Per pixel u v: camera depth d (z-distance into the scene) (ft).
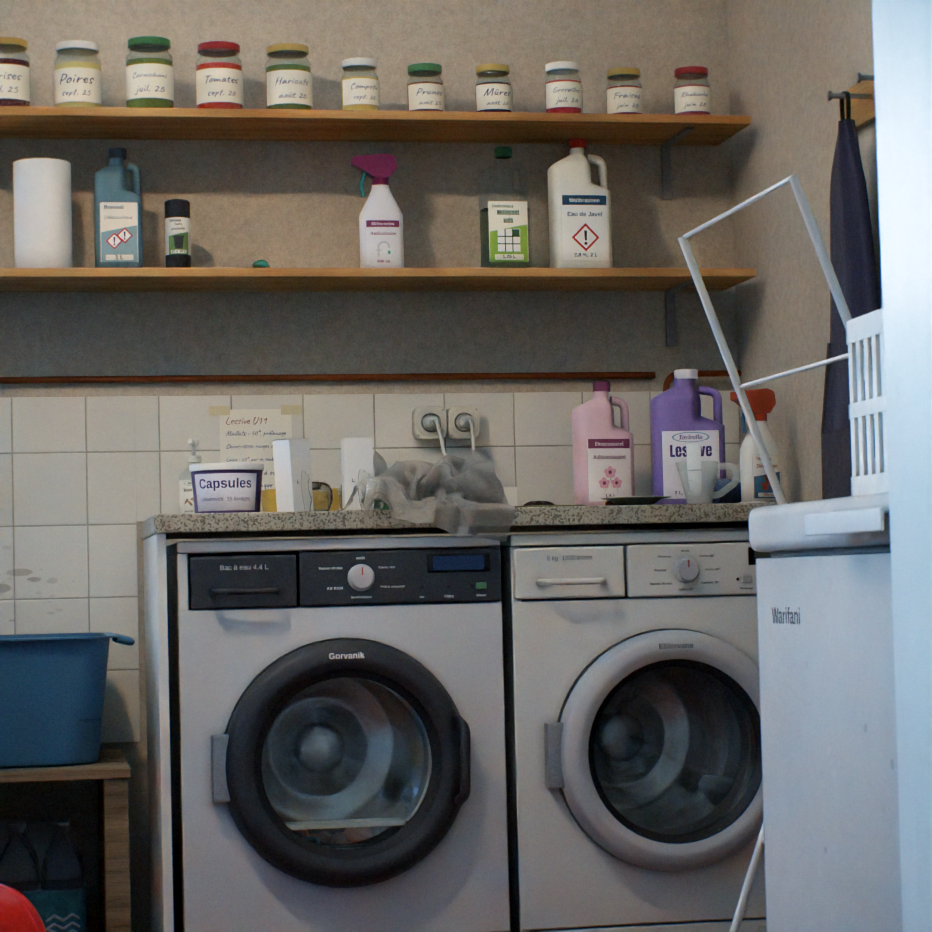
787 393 15.484
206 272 15.106
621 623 14.248
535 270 15.511
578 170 15.788
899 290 5.853
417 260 16.186
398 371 16.121
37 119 15.085
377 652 13.817
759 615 9.491
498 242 15.692
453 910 13.966
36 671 14.041
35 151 15.740
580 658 14.189
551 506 14.601
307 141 16.087
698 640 14.185
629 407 16.398
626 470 15.663
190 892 13.685
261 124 15.444
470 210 16.274
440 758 13.873
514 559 14.138
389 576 13.986
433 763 13.908
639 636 14.182
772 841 9.365
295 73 15.469
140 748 15.664
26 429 15.621
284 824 13.729
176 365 15.841
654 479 15.639
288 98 15.450
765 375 15.946
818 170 14.798
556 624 14.173
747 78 16.237
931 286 5.621
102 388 15.741
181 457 15.802
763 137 15.903
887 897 8.092
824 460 13.775
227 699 13.783
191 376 15.799
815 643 8.809
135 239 15.256
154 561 14.016
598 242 15.787
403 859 13.773
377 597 13.966
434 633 14.032
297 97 15.465
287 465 14.044
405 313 16.151
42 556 15.597
